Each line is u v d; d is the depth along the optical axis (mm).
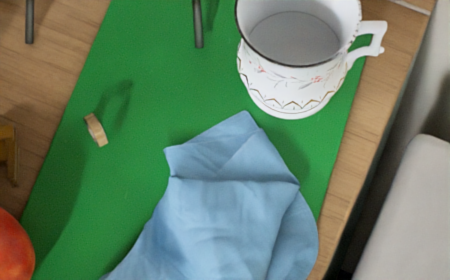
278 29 758
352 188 736
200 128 752
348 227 892
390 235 773
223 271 677
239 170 730
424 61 901
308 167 739
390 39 785
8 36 788
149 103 760
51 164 741
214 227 691
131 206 727
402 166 802
